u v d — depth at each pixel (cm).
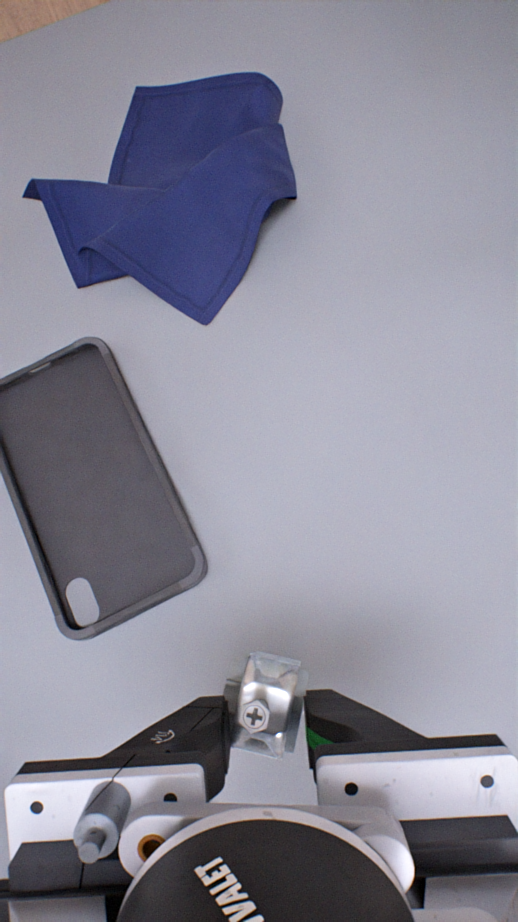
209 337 40.1
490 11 44.7
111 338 40.8
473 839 14.1
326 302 39.9
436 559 34.9
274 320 39.9
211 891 10.5
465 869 14.0
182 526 35.7
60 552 37.1
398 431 37.1
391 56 44.6
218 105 43.6
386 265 40.2
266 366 39.1
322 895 10.5
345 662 33.9
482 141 41.9
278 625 34.8
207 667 34.6
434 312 38.9
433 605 34.2
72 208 41.2
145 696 34.5
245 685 22.1
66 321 41.5
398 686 33.3
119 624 35.4
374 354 38.6
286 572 35.6
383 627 34.2
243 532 36.4
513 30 44.1
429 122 42.8
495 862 14.1
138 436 38.5
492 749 15.1
